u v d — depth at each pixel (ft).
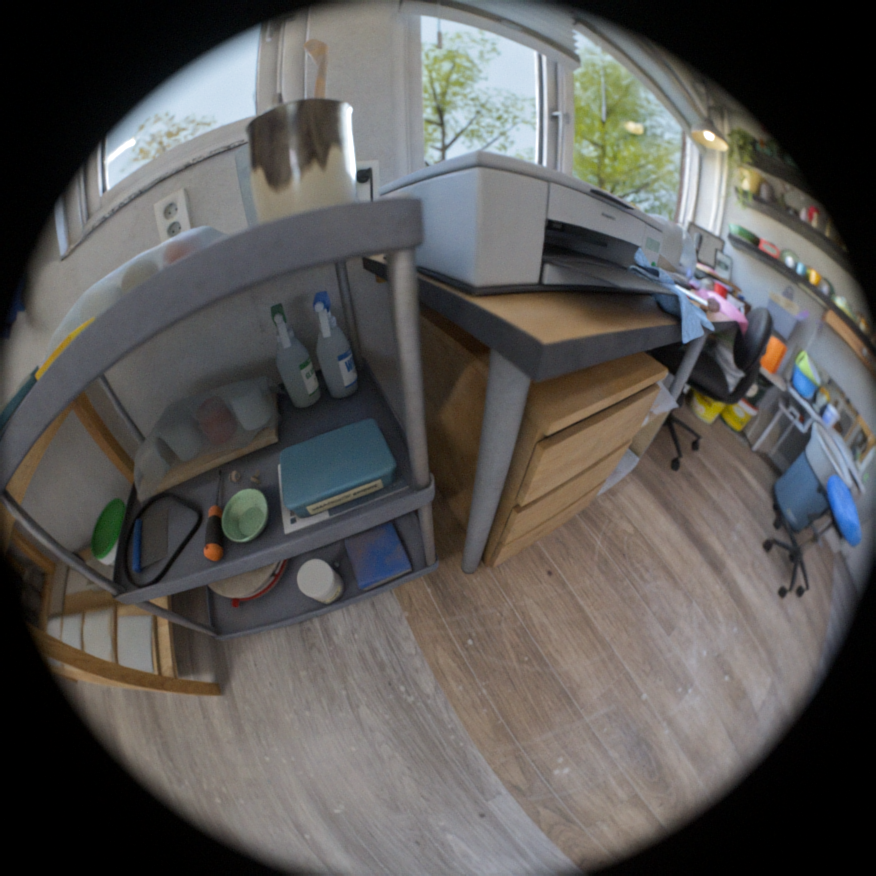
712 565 2.096
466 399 1.722
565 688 1.605
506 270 0.795
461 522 2.779
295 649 1.876
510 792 0.911
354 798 0.846
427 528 1.608
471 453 1.942
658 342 0.897
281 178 0.392
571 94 1.050
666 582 2.128
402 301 0.665
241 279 0.410
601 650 1.797
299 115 0.269
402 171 1.550
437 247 0.893
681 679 1.303
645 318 0.855
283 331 1.405
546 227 1.100
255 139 0.286
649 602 2.023
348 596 1.952
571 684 1.621
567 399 1.172
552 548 2.618
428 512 1.474
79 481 1.181
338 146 0.401
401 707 1.588
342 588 1.942
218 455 1.450
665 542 2.469
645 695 1.334
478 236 0.677
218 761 0.715
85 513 1.352
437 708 1.588
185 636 1.651
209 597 1.715
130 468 1.500
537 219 0.689
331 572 1.799
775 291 1.940
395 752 1.265
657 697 1.269
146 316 0.314
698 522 2.561
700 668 1.291
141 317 0.306
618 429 1.562
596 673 1.646
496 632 2.067
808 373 1.580
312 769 1.011
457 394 1.821
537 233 0.729
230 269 0.382
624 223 0.799
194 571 0.953
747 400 3.200
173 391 1.650
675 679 1.332
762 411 3.220
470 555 2.094
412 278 0.631
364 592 1.985
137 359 1.260
